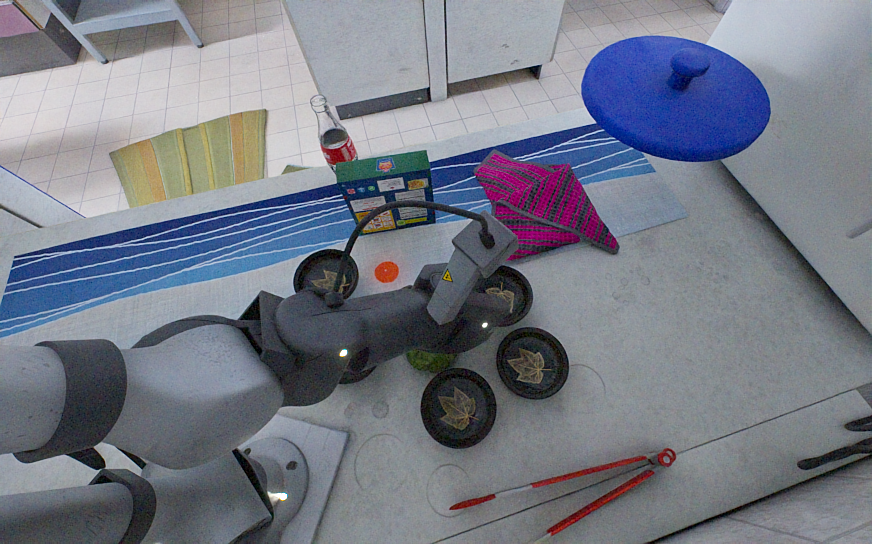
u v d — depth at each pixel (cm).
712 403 45.7
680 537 39.0
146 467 30.4
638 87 45.7
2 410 11.6
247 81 216.6
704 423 44.6
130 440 15.9
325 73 174.3
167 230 58.5
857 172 44.2
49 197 76.8
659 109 43.9
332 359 24.1
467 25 173.8
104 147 192.4
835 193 46.9
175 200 61.6
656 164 64.2
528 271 54.6
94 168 185.5
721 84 45.9
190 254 56.4
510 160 64.3
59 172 184.5
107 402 14.1
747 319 50.8
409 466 42.8
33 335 50.6
